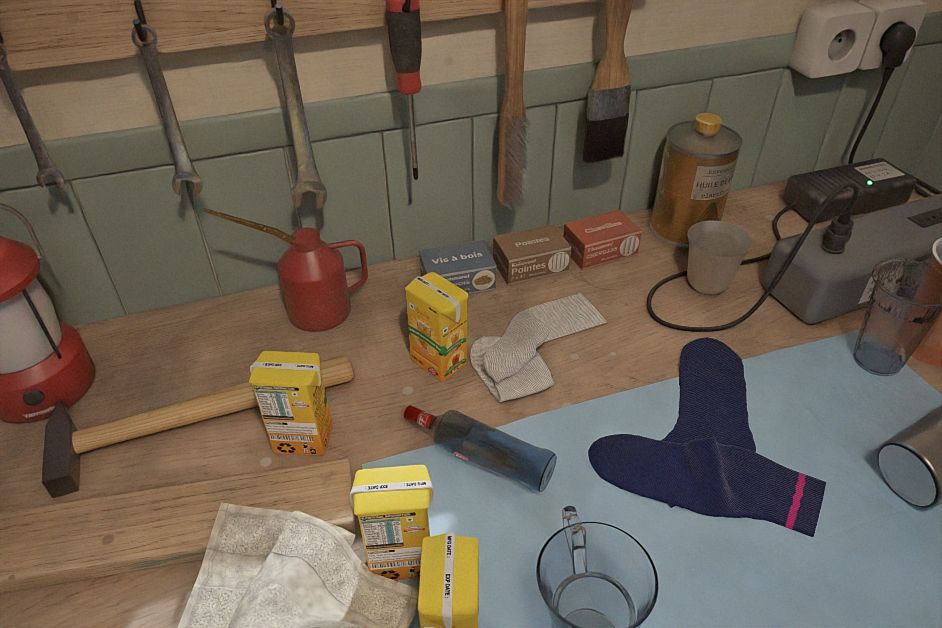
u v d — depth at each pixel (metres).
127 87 0.715
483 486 0.669
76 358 0.738
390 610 0.574
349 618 0.561
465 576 0.489
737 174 1.058
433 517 0.644
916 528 0.633
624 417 0.732
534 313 0.852
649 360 0.796
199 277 0.869
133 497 0.640
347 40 0.758
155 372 0.786
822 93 1.013
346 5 0.709
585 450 0.700
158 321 0.850
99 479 0.679
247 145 0.784
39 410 0.723
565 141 0.920
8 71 0.620
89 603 0.586
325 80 0.777
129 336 0.831
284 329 0.838
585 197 0.990
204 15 0.673
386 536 0.552
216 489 0.646
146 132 0.741
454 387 0.767
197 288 0.878
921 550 0.614
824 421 0.727
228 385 0.771
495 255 0.921
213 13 0.674
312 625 0.505
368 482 0.548
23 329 0.680
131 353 0.809
